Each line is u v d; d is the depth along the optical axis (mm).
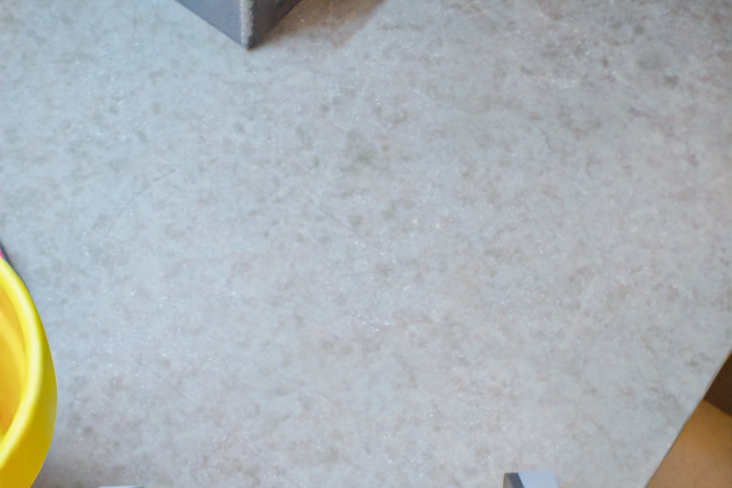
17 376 413
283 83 573
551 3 604
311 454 496
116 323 515
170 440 495
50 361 392
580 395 515
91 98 562
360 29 589
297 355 515
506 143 567
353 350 517
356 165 556
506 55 588
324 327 521
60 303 518
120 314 517
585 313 532
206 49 578
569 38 595
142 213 539
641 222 553
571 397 515
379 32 589
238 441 497
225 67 575
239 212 542
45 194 539
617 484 499
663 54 595
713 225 555
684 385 520
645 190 561
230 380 508
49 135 553
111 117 559
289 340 517
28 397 374
